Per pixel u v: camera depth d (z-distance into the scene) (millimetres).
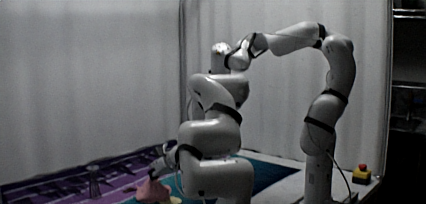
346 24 1733
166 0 2298
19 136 1696
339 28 1757
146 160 2047
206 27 2299
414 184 2083
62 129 1880
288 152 2034
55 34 1794
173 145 2322
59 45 1819
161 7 2269
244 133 2223
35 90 1752
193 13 2351
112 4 2017
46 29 1751
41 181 1719
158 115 2334
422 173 2707
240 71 1421
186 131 958
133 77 2176
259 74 2098
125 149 2173
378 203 2606
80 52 1904
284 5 1934
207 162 928
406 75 2702
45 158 1819
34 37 1715
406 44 2668
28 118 1739
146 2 2192
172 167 1404
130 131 2191
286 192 1604
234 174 911
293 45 1298
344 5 1723
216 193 912
